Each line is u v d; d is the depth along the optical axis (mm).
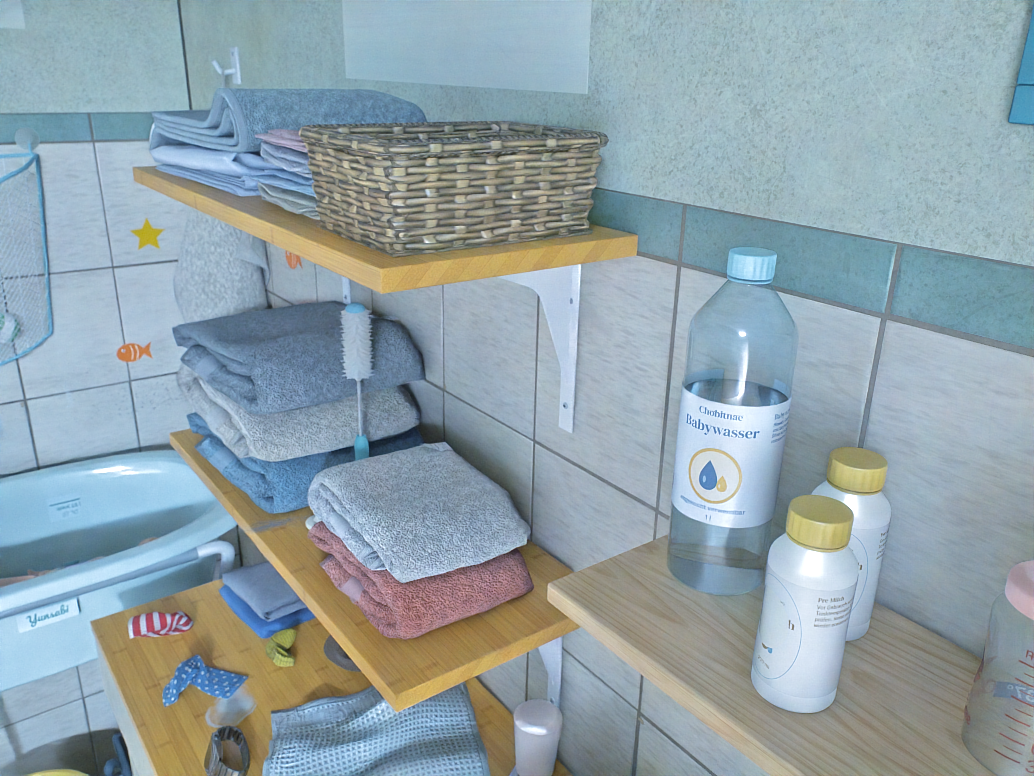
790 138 654
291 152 909
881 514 588
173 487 1825
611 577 693
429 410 1210
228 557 1586
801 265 669
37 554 1751
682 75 726
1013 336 552
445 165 675
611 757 1013
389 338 1147
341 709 1174
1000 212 544
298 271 1497
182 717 1162
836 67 613
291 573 973
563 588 677
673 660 598
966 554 607
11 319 1668
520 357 1002
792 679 543
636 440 866
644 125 772
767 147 672
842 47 607
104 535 1811
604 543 942
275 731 1138
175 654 1283
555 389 959
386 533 867
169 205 1819
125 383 1876
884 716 552
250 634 1330
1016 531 575
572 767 1088
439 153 663
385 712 1130
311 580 961
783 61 646
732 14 675
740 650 610
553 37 846
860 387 648
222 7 1537
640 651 607
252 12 1434
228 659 1274
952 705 563
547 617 905
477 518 909
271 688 1217
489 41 930
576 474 959
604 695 1000
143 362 1885
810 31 624
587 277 877
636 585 683
